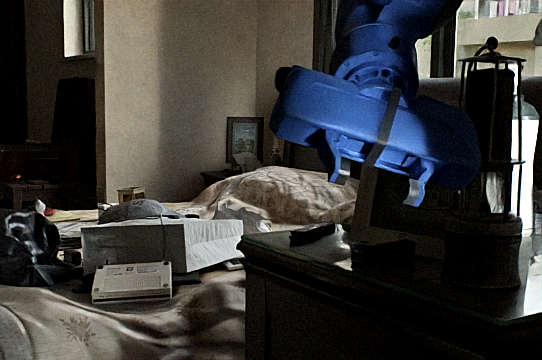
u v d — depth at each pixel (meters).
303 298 0.981
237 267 1.947
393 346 0.833
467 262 0.799
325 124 0.634
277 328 1.050
